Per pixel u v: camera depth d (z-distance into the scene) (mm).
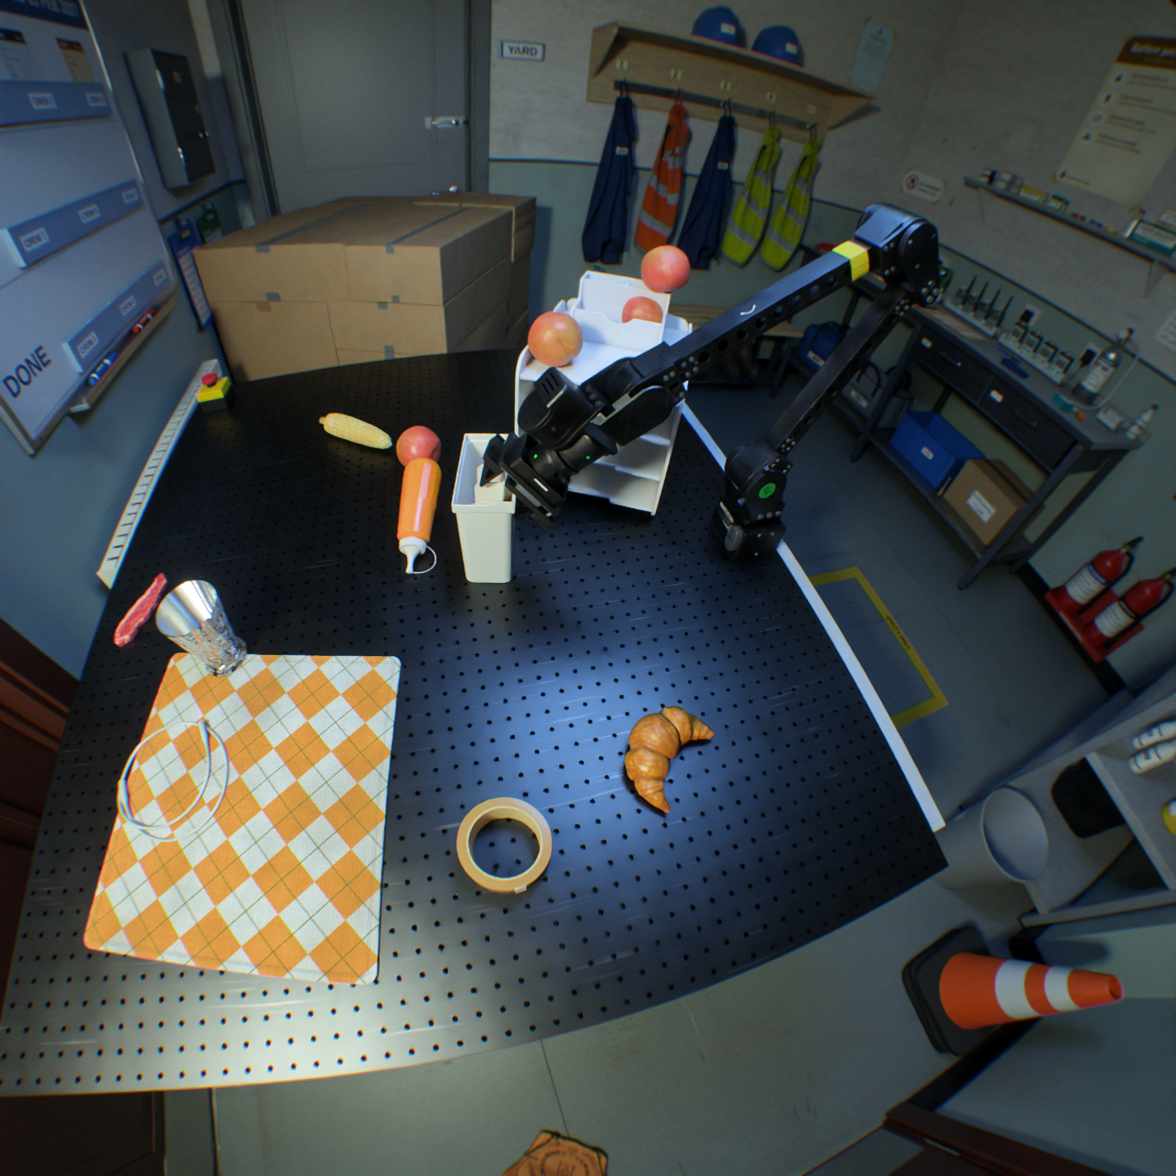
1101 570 1576
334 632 678
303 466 892
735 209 2118
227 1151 665
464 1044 386
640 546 832
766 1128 806
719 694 671
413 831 520
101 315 760
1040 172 1456
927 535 2210
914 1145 673
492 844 533
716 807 571
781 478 710
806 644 737
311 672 624
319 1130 732
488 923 467
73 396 697
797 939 473
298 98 1412
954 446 2214
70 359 686
